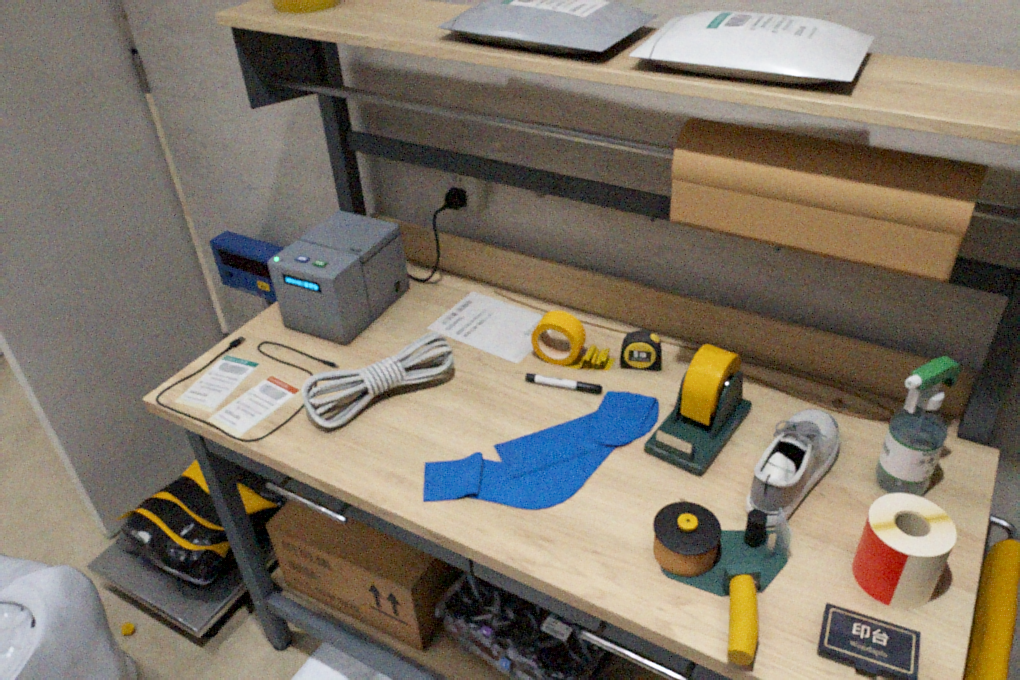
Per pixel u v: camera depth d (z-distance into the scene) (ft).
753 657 3.132
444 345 4.579
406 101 4.294
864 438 4.170
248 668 6.193
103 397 6.778
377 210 5.820
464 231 5.497
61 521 7.458
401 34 3.872
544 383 4.602
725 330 4.706
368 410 4.516
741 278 4.600
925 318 4.176
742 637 3.150
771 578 3.516
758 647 3.267
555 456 4.147
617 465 4.098
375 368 4.462
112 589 6.831
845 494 3.880
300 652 6.281
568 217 4.986
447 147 5.171
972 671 3.573
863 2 3.534
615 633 3.766
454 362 4.822
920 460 3.676
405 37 3.832
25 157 5.685
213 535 6.378
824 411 4.130
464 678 5.270
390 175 5.563
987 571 4.020
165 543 6.429
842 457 4.072
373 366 4.478
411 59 4.936
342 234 5.095
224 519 5.400
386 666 5.427
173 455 7.642
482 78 4.751
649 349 4.567
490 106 4.830
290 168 6.050
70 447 6.619
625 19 3.557
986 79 3.079
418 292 5.440
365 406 4.544
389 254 5.156
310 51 4.894
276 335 5.122
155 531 6.574
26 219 5.805
